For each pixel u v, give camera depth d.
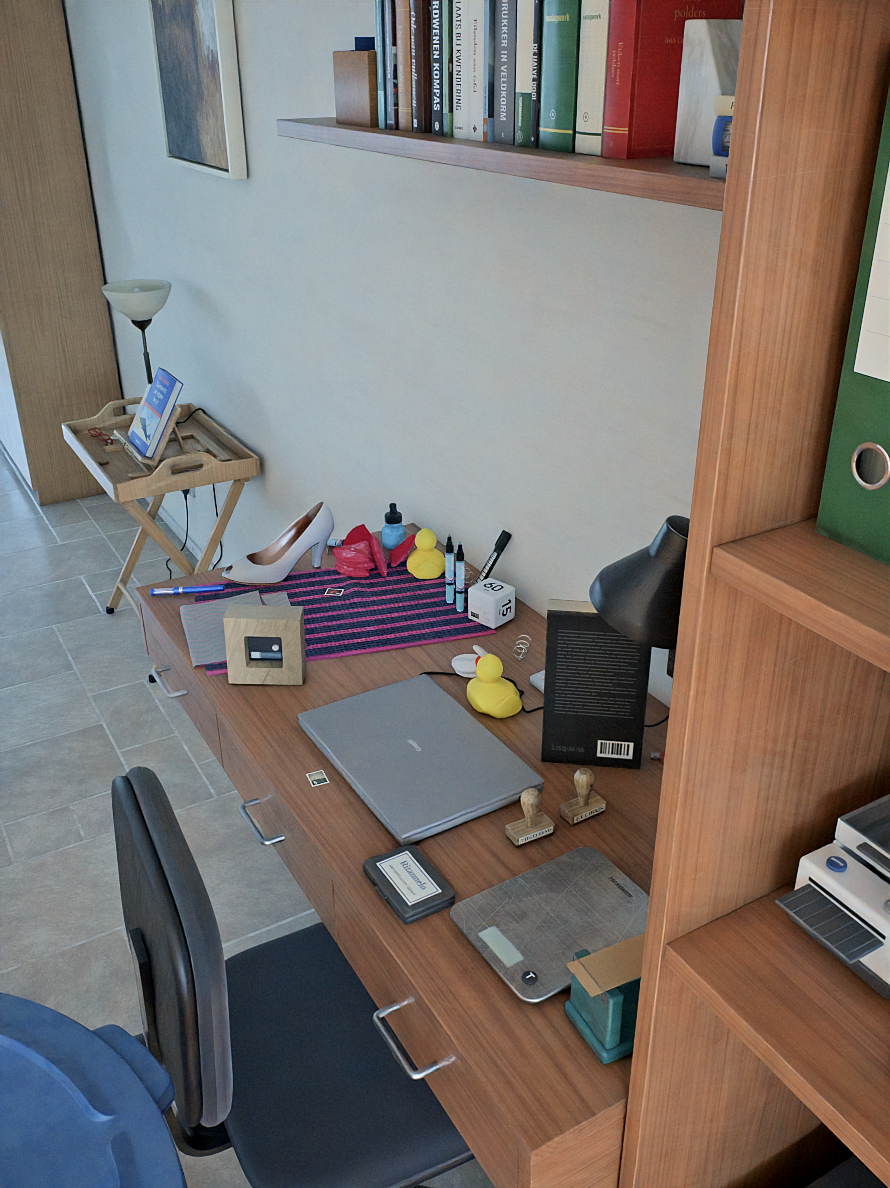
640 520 1.623
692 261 1.396
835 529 0.754
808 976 0.893
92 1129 0.951
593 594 1.236
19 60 3.795
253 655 1.729
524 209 1.692
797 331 0.708
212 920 1.146
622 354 1.566
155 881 1.184
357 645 1.841
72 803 2.717
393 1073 1.459
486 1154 1.114
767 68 0.611
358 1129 1.383
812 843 0.985
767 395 0.718
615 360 1.584
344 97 1.687
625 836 1.399
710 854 0.906
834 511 0.751
